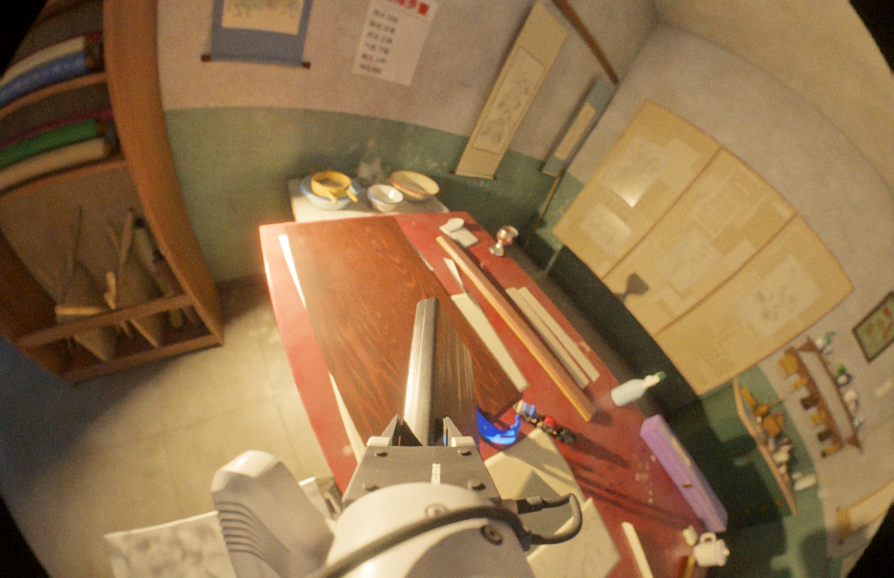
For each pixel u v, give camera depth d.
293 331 0.535
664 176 1.620
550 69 1.264
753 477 0.929
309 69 0.708
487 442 0.529
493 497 0.087
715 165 1.270
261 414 0.934
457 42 0.902
